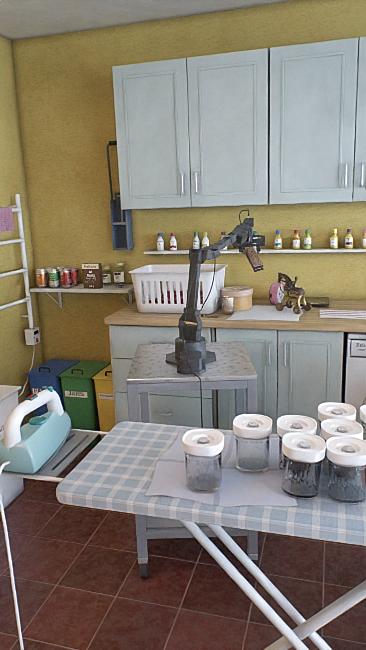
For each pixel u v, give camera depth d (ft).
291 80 7.865
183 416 8.686
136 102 8.589
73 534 7.645
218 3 8.537
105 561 7.036
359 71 7.586
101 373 10.154
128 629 5.888
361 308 8.608
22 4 8.283
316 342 7.766
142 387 6.100
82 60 9.726
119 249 10.089
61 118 10.105
